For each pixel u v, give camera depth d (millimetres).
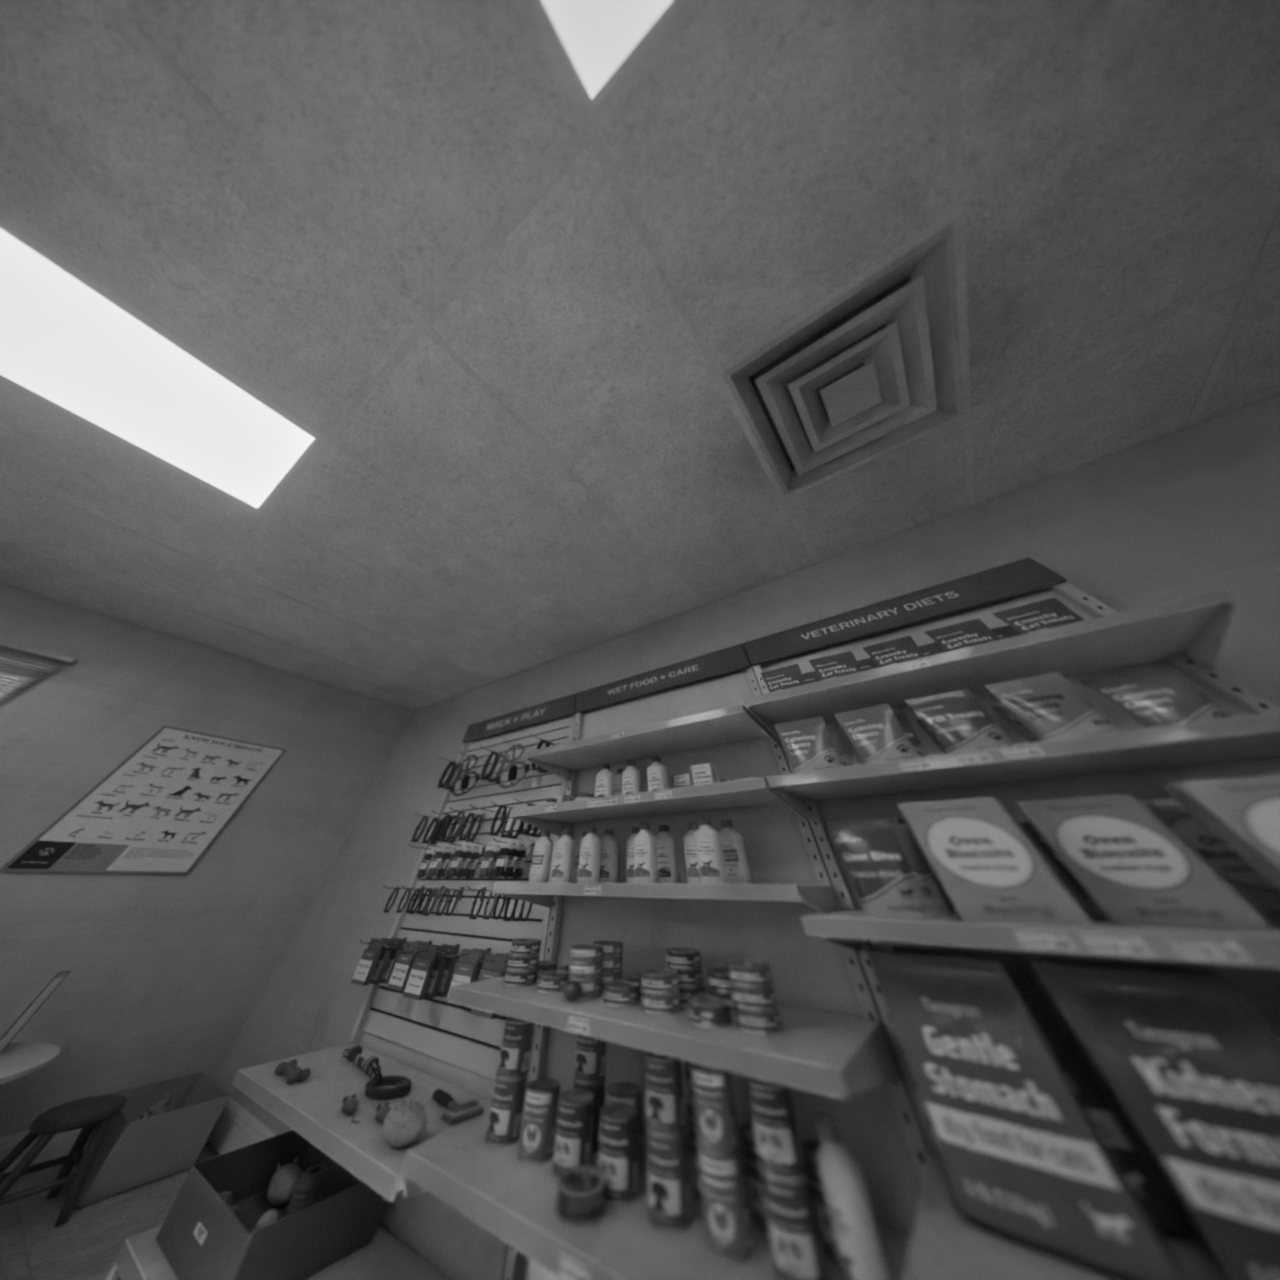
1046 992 698
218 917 1992
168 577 1936
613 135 784
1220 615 746
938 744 1008
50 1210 1207
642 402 1218
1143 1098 492
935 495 1499
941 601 1272
